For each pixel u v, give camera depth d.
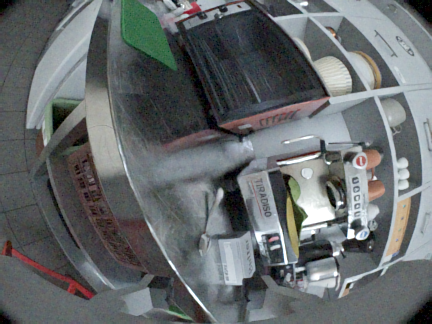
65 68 0.303
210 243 0.196
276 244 0.310
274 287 0.052
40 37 0.406
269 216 0.309
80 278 0.497
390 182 0.336
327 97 0.300
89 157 0.294
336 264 0.384
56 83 0.345
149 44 0.214
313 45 0.452
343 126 0.594
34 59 0.452
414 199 0.291
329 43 0.341
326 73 0.385
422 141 0.237
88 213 0.335
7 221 0.302
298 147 0.691
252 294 0.051
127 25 0.158
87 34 0.222
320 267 0.412
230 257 0.215
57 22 0.474
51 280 0.343
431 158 0.217
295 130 0.684
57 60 0.293
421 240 0.214
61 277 0.351
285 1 0.322
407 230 0.301
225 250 0.223
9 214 0.327
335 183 0.333
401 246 0.309
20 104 0.448
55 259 0.444
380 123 0.330
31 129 0.533
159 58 0.236
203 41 0.381
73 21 0.287
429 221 0.206
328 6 0.255
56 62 0.296
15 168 0.424
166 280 0.062
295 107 0.355
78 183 0.335
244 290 0.062
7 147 0.388
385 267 0.298
